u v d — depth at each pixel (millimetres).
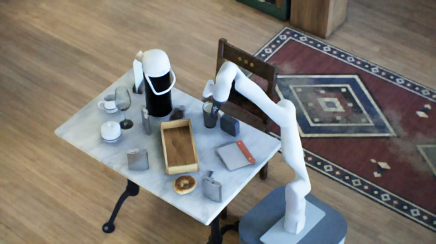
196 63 4997
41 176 4280
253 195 4143
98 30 5298
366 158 4319
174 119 3568
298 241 3536
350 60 4981
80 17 5422
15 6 5558
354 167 4270
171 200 3201
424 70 4899
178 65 4986
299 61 4982
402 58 4996
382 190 4136
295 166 3296
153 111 3550
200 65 4981
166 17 5391
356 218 4002
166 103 3527
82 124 3558
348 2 5489
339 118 4571
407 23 5288
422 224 3951
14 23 5396
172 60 5027
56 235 3964
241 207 4082
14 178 4272
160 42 5175
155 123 3551
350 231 3939
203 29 5274
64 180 4254
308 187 3372
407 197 4092
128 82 3775
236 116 3949
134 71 3597
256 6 5422
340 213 3654
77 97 4776
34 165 4345
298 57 5014
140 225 4005
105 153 3414
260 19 5348
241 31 5247
